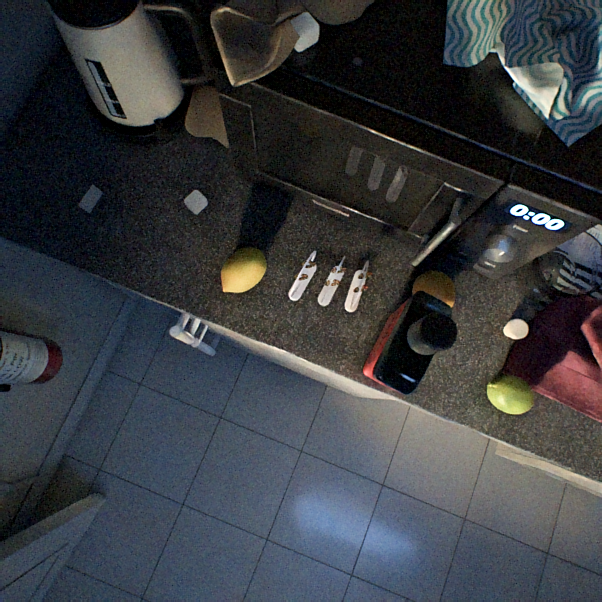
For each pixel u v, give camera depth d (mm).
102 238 721
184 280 715
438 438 1580
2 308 934
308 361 702
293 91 491
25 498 1360
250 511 1499
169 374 1572
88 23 550
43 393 1227
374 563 1489
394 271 738
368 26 510
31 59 761
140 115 704
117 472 1500
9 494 1264
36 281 1007
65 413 1402
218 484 1510
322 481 1531
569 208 482
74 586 1428
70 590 1425
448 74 503
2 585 1006
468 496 1547
